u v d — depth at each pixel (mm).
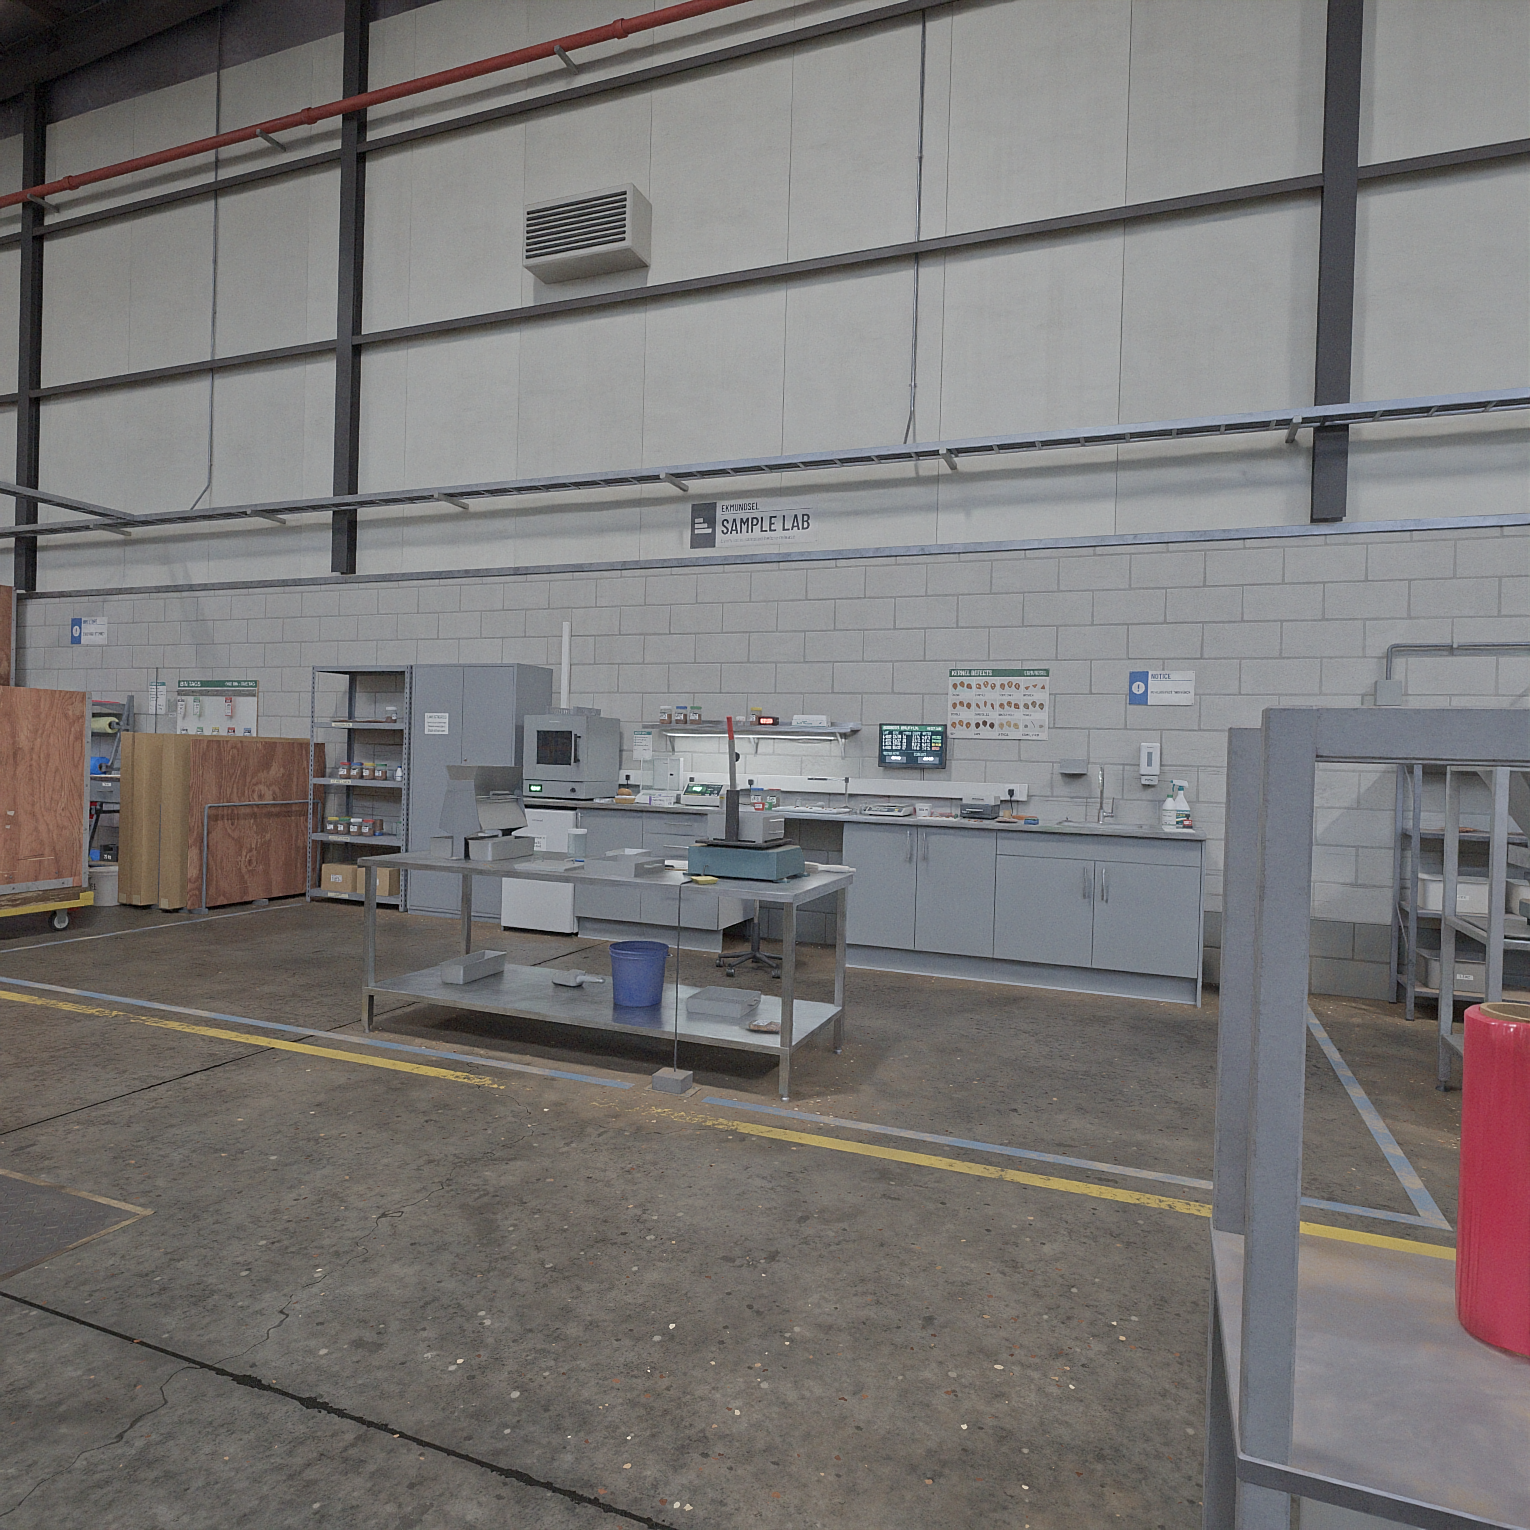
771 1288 2323
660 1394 1928
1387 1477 744
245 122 8599
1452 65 5326
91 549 9319
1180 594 5822
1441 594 5341
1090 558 6008
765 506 6790
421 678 7315
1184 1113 3579
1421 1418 814
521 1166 2963
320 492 8275
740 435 6864
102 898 7319
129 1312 2152
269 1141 3095
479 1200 2732
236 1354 2015
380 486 8039
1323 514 5452
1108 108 5974
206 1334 2080
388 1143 3105
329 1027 4357
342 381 8046
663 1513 1626
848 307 6577
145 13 8700
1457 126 5318
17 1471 1678
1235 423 5434
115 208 9061
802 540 6690
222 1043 4083
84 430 9359
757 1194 2819
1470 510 5293
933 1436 1830
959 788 6246
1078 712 6032
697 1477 1709
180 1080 3625
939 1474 1733
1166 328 5852
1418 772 5003
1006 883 5538
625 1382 1961
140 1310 2161
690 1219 2656
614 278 7237
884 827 5798
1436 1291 1015
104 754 9250
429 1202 2712
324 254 8264
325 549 8254
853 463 6435
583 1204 2726
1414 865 5009
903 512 6436
